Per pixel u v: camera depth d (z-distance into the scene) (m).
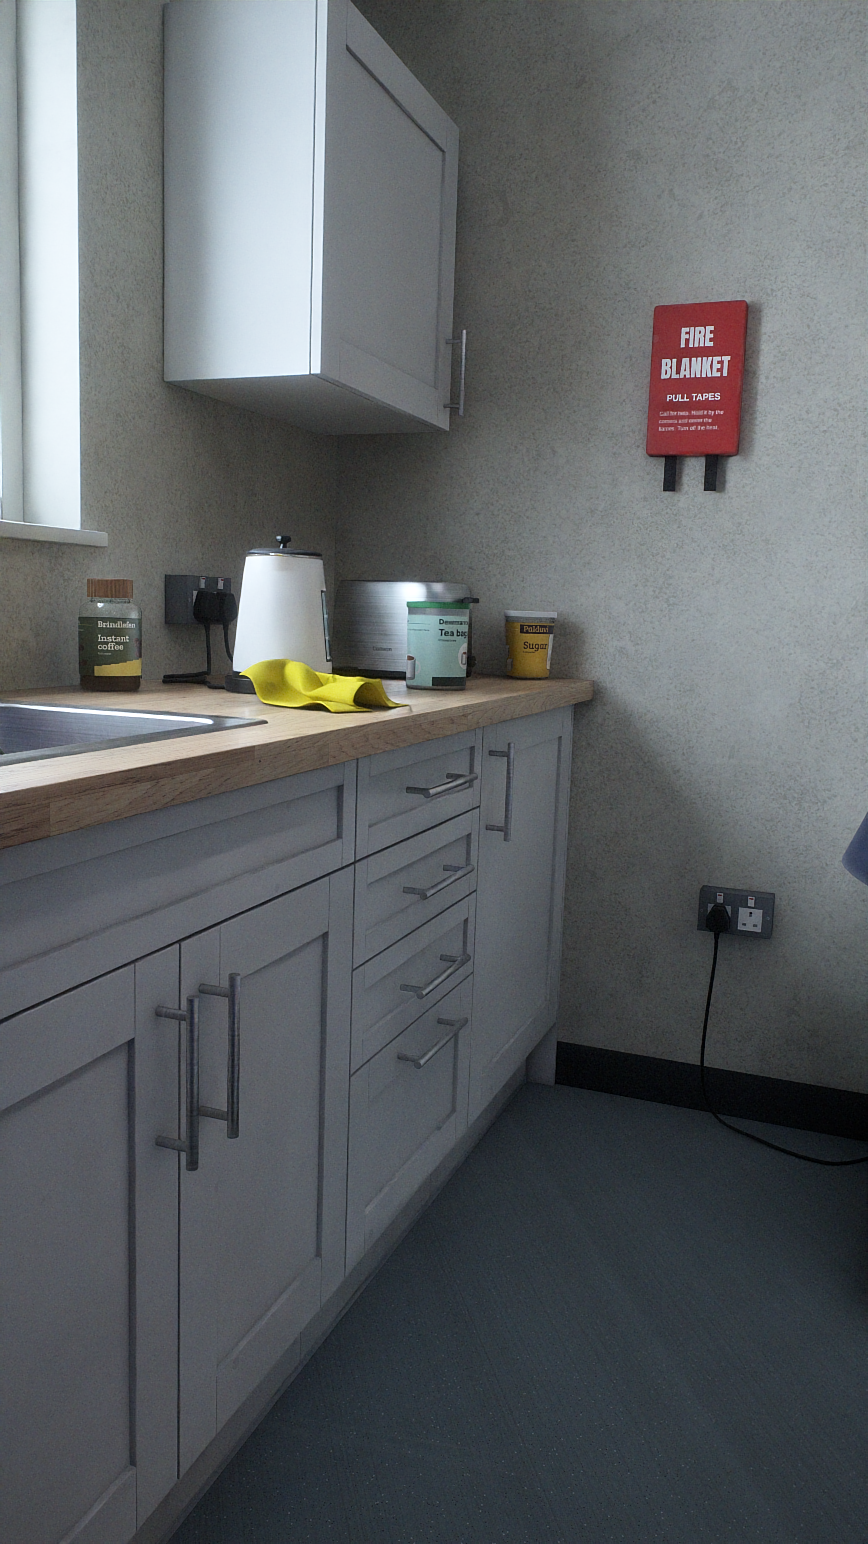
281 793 1.255
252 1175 1.281
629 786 2.428
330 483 2.570
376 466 2.556
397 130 2.063
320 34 1.782
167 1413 1.138
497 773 2.006
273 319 1.866
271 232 1.850
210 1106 1.167
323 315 1.842
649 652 2.379
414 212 2.162
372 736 1.373
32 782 0.842
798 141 2.164
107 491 1.843
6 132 1.724
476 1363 1.601
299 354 1.857
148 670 1.986
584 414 2.372
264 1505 1.336
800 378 2.211
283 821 1.281
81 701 1.520
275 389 1.996
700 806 2.377
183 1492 1.308
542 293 2.375
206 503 2.112
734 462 2.274
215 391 2.033
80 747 1.019
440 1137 1.854
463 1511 1.337
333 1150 1.462
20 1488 0.947
